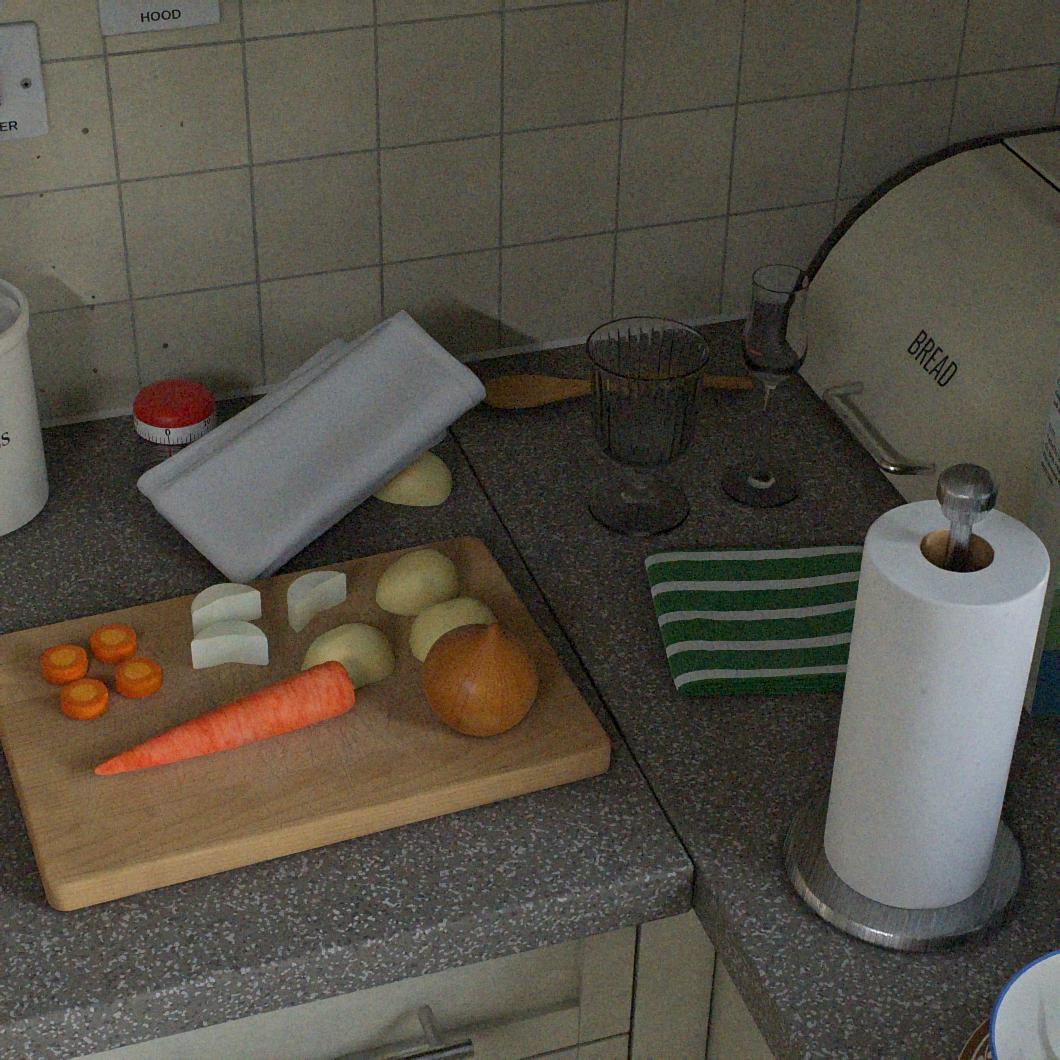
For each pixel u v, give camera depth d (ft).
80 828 4.148
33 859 4.177
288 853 4.191
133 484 5.251
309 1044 4.354
